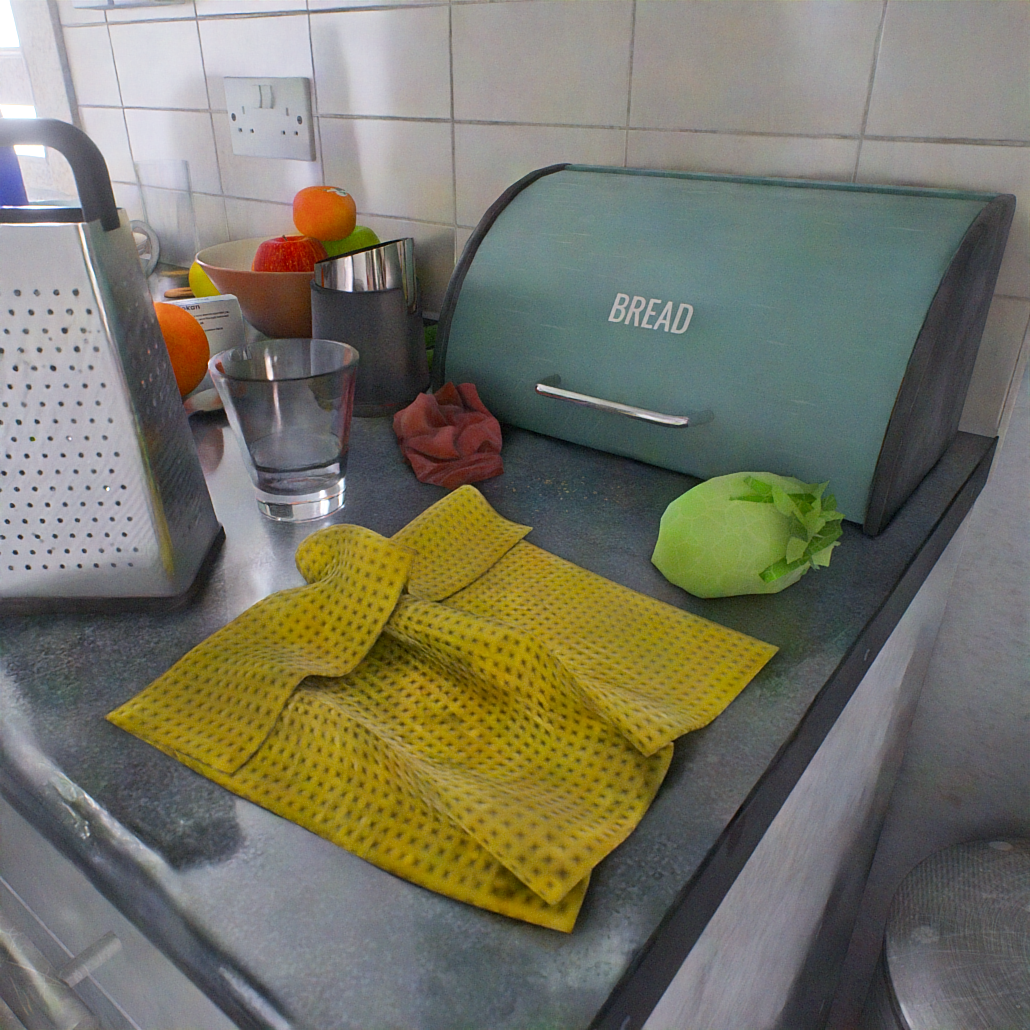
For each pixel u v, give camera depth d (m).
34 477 0.398
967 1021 0.542
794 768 0.365
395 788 0.310
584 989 0.252
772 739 0.347
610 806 0.312
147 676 0.382
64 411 0.386
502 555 0.473
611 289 0.592
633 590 0.445
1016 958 0.570
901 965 0.590
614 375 0.584
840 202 0.567
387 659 0.390
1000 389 0.631
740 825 0.312
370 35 0.865
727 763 0.335
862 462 0.495
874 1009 0.628
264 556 0.478
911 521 0.519
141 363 0.401
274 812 0.311
